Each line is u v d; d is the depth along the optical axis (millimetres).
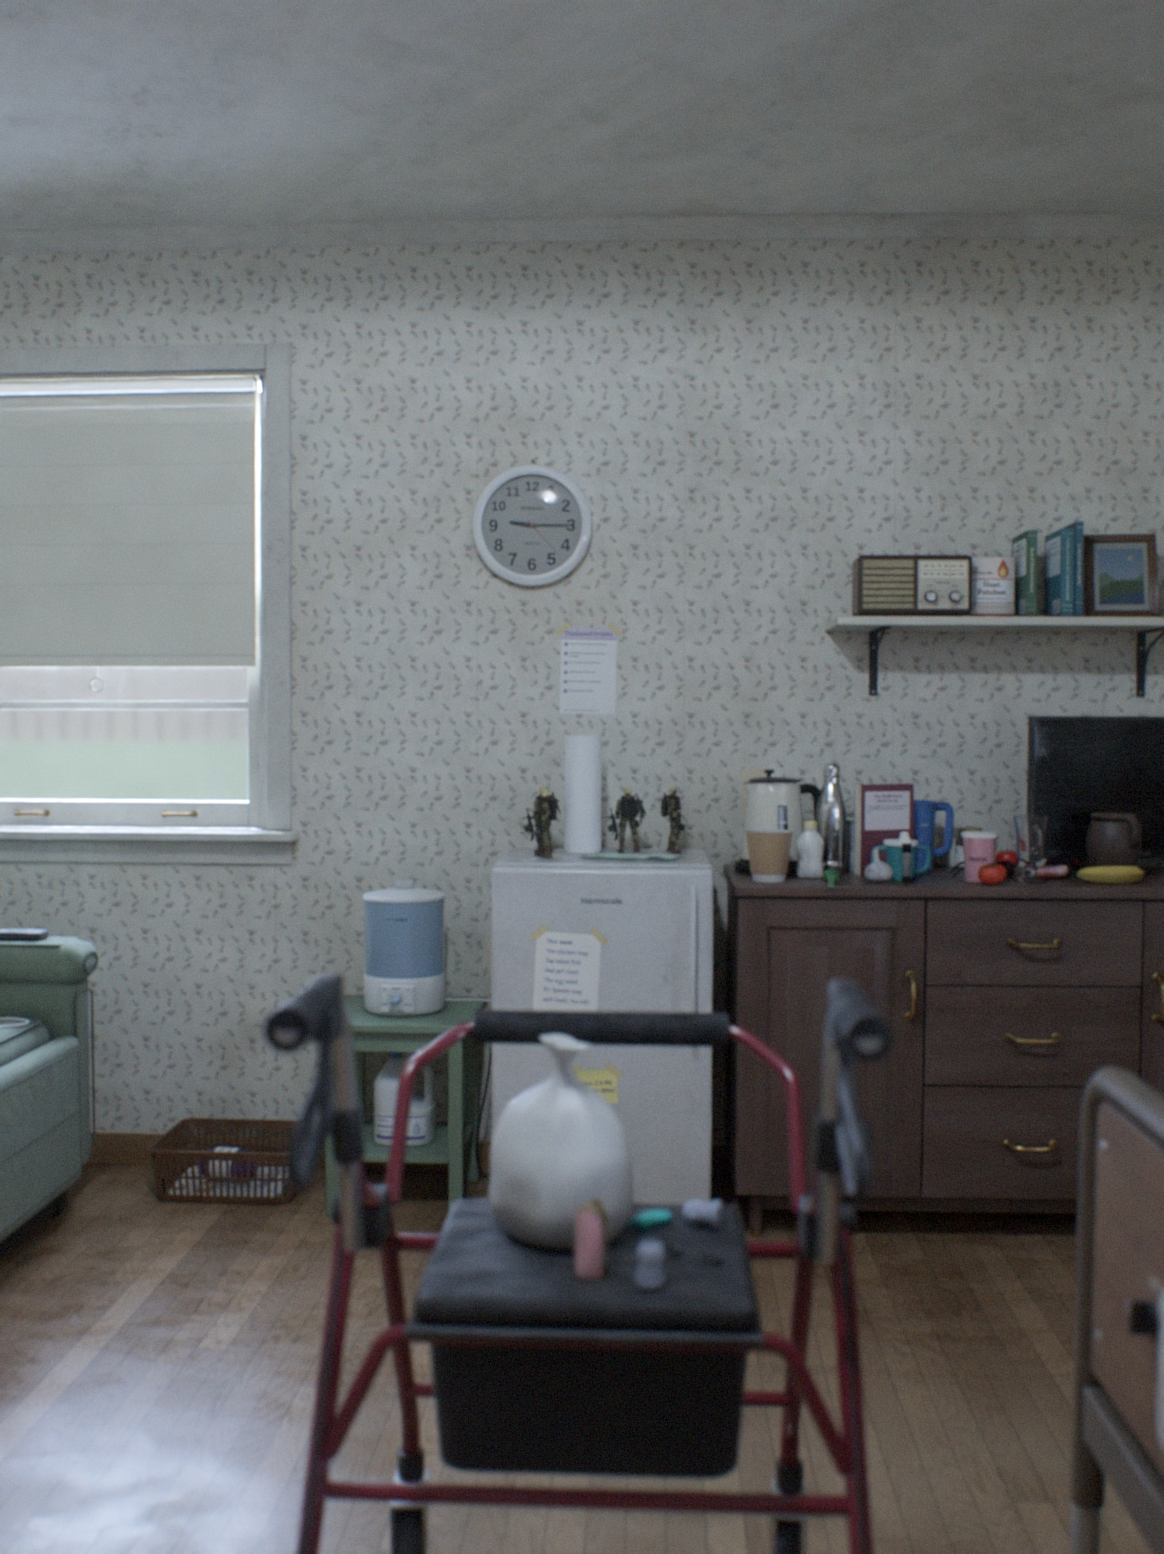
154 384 3423
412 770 3443
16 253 3448
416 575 3426
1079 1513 1509
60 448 3469
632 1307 1310
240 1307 2645
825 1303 2676
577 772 3230
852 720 3384
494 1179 1482
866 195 3185
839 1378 1392
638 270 3373
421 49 2496
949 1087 2945
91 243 3426
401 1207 3209
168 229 3392
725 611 3391
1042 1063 2933
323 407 3423
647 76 2601
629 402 3385
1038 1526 1912
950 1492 2002
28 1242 2965
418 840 3448
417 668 3434
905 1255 2920
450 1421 1402
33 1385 2315
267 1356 2438
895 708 3378
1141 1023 2923
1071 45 2460
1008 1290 2734
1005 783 3370
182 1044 3497
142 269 3435
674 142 2901
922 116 2764
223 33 2433
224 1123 3472
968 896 2917
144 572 3465
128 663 3469
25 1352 2439
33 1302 2654
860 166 3019
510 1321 1316
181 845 3464
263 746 3461
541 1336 1308
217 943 3483
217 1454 2102
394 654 3435
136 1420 2203
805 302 3355
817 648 3382
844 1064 1255
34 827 3525
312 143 2906
